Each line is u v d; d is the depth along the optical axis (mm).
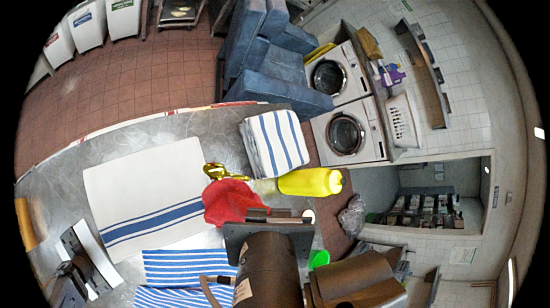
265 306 88
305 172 420
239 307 91
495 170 629
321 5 1540
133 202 270
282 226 170
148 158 299
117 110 777
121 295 197
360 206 2092
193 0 886
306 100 997
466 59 588
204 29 1177
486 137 687
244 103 552
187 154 355
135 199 274
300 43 1141
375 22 1238
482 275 601
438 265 1302
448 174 2912
